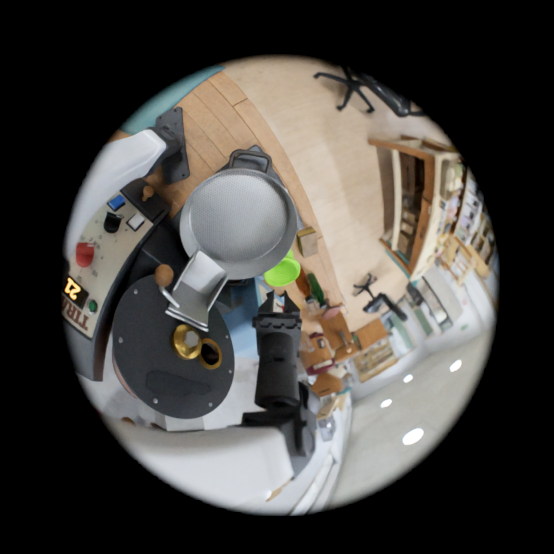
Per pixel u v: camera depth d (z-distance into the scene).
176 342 0.177
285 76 0.260
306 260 0.555
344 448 1.174
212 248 0.362
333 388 0.901
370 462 0.588
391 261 2.244
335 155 0.860
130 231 0.141
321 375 1.067
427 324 3.705
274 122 0.605
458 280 0.775
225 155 0.234
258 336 0.224
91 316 0.054
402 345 5.426
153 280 0.195
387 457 0.495
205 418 0.367
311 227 0.446
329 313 0.758
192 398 0.156
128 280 0.214
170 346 0.176
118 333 0.098
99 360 0.070
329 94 0.391
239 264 0.417
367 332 4.965
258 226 0.353
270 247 0.412
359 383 4.509
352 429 1.910
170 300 0.197
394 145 0.503
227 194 0.271
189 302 0.249
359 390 4.346
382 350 4.555
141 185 0.171
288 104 0.489
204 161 0.228
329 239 1.564
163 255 0.237
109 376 0.139
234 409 0.518
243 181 0.259
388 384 3.787
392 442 0.731
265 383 0.142
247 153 0.177
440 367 1.610
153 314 0.171
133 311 0.136
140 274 0.220
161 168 0.191
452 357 1.379
